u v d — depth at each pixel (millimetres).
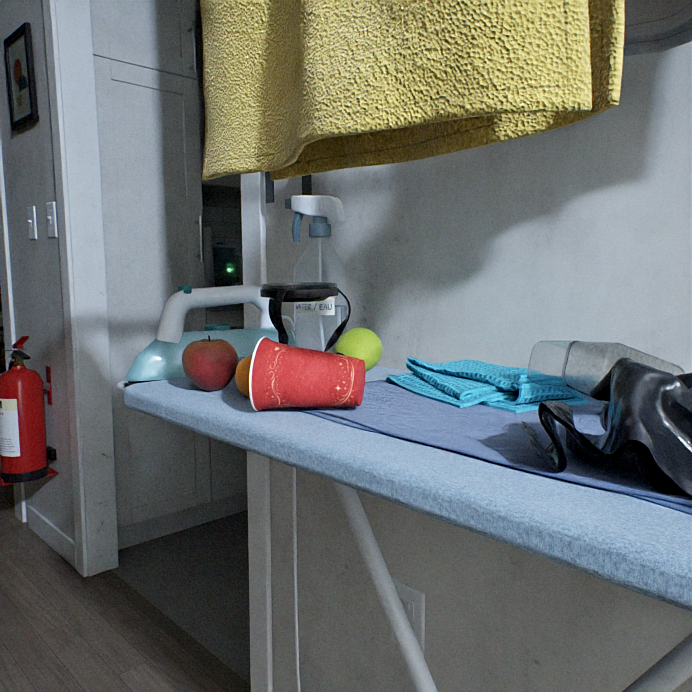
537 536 389
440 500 443
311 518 1238
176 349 943
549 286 827
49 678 1633
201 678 1623
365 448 533
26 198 2307
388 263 1032
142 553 2333
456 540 976
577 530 373
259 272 1274
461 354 939
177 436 2419
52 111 2010
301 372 637
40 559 2297
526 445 529
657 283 729
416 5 384
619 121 746
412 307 1002
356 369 638
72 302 2050
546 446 527
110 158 2151
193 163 2360
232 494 2606
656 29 589
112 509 2194
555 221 813
